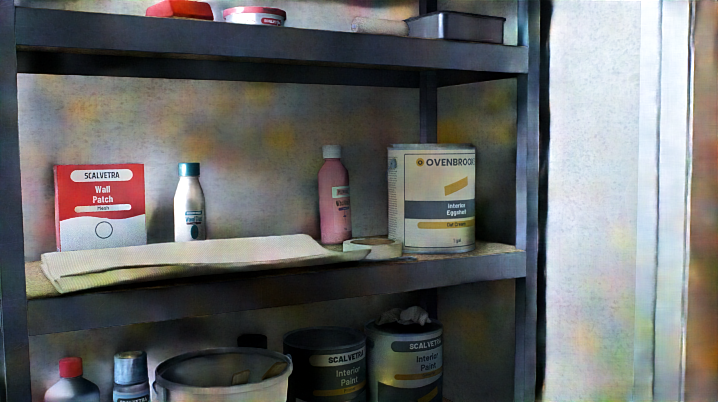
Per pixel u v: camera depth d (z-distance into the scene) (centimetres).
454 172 130.6
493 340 153.6
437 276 125.0
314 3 151.3
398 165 132.9
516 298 137.6
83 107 130.3
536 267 136.2
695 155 109.9
